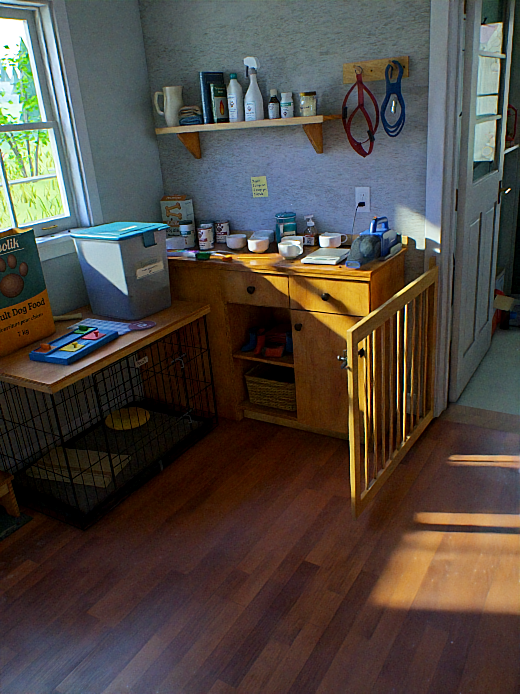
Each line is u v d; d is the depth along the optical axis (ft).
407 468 8.217
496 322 13.002
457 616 5.807
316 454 8.735
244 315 9.586
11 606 6.397
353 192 8.856
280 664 5.460
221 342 9.454
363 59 8.099
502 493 7.538
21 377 6.871
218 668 5.473
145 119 10.110
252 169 9.619
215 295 9.171
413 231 8.589
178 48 9.538
